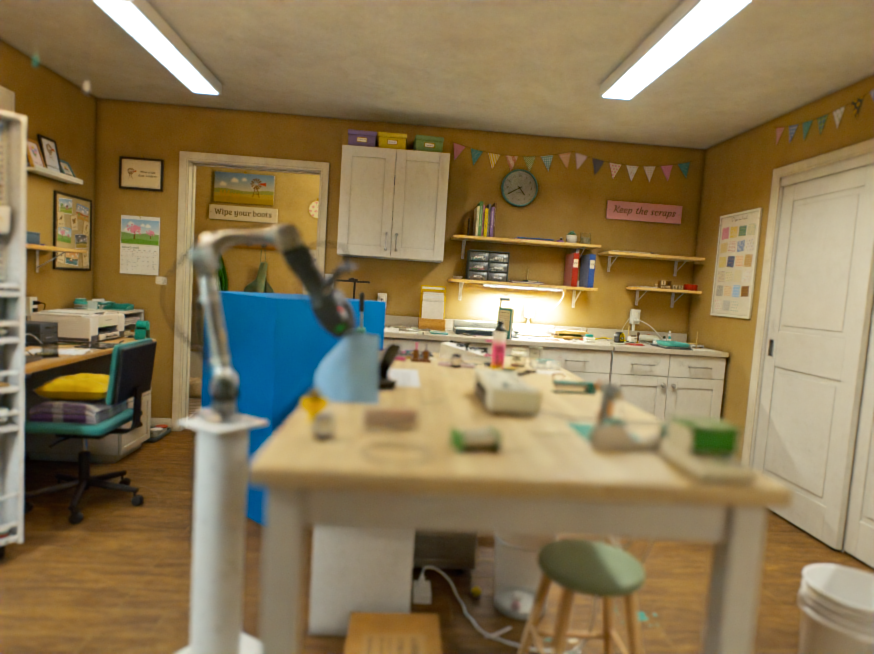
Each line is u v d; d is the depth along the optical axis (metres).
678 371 3.975
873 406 2.837
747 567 1.102
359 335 1.583
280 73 3.417
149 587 2.221
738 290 3.913
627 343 4.169
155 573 2.324
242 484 1.601
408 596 2.002
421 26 2.676
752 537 1.097
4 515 2.391
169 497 3.110
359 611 1.995
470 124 4.217
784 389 3.433
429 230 4.088
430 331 4.008
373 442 1.197
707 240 4.371
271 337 2.752
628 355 3.943
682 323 4.583
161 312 4.322
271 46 3.024
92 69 3.563
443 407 1.591
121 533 2.654
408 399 1.671
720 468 1.077
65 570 2.302
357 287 4.398
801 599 1.869
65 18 2.844
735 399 3.888
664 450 1.224
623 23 2.518
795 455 3.305
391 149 4.017
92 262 4.241
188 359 4.436
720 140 4.207
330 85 3.570
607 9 2.405
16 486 2.342
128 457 3.715
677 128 3.985
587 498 1.040
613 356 3.937
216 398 1.539
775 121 3.638
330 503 1.062
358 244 4.065
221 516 1.563
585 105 3.631
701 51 2.746
